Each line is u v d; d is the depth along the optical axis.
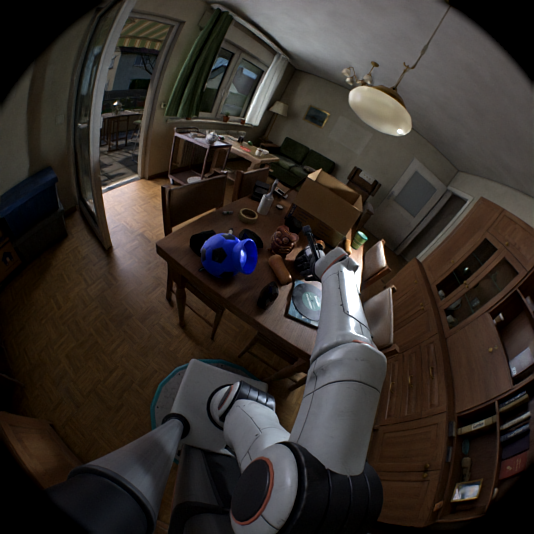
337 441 0.093
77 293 0.887
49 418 0.300
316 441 0.098
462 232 1.483
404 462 0.608
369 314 0.845
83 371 0.645
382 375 0.136
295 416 1.041
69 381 0.548
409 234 3.554
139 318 1.050
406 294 1.914
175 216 0.750
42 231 0.743
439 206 2.858
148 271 1.295
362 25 0.491
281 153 3.748
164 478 0.069
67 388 0.513
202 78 1.310
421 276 1.796
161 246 0.611
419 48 0.410
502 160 0.763
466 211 1.882
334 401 0.120
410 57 0.601
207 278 0.612
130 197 1.706
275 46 1.509
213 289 0.595
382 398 1.316
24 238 0.559
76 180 1.061
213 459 0.318
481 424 0.396
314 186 0.891
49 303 0.704
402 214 3.375
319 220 1.002
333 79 2.330
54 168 0.734
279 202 1.211
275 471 0.078
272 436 0.161
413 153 2.702
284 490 0.060
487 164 1.149
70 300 0.828
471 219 1.369
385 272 0.983
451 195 2.594
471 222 1.359
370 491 0.058
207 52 1.014
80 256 1.044
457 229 1.598
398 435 0.837
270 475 0.075
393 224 3.590
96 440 0.433
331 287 0.285
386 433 0.946
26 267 0.655
